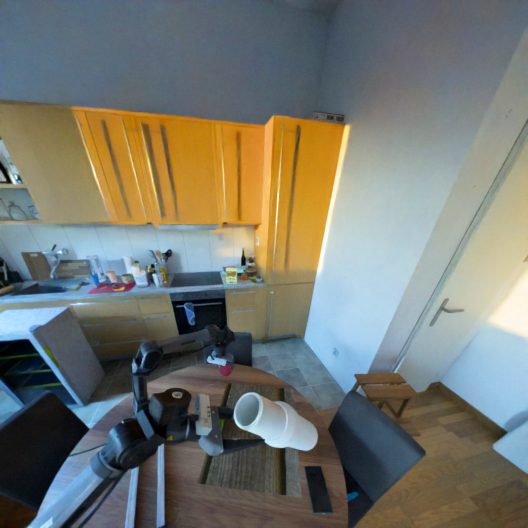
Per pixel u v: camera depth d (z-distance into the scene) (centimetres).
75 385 180.6
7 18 141.2
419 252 121.8
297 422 52.7
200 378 122.1
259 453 85.7
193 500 72.0
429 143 110.3
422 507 131.4
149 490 74.3
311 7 165.9
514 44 78.4
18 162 155.9
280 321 265.0
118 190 177.6
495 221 116.3
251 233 252.6
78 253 223.9
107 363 242.8
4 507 114.2
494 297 158.5
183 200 191.8
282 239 208.2
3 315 164.7
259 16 164.6
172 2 152.2
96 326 214.4
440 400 204.5
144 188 180.8
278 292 240.8
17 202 192.0
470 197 107.7
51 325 160.3
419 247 121.5
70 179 167.3
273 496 73.4
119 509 69.6
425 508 131.0
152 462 82.3
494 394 173.5
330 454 86.1
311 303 259.9
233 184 193.7
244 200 202.9
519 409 159.9
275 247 205.0
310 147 171.6
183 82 174.6
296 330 279.8
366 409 96.0
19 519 123.2
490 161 99.6
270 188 181.4
